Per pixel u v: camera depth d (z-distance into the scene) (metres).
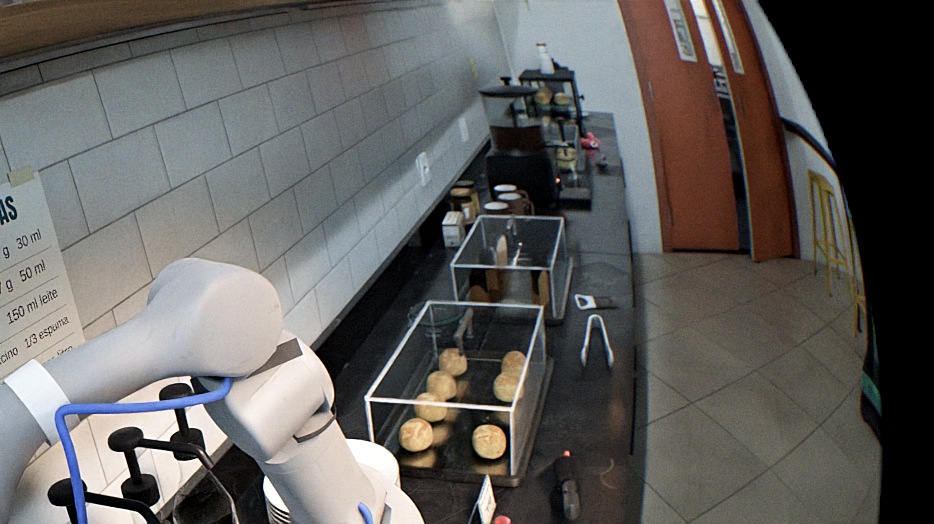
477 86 2.777
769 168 2.796
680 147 3.297
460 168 2.417
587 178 2.302
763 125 2.665
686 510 1.967
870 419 1.431
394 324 1.682
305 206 1.460
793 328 2.426
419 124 2.053
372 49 1.766
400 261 1.828
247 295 0.480
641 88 3.234
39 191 0.932
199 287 0.480
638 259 3.707
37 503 0.977
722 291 3.032
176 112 1.130
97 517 1.062
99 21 0.689
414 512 0.628
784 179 2.780
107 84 1.012
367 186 1.711
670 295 3.209
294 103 1.419
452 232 1.997
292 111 1.413
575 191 2.117
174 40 1.118
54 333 0.970
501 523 0.977
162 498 1.166
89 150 0.995
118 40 0.929
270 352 0.501
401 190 1.904
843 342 2.036
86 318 1.015
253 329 0.487
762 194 2.904
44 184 0.941
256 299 0.483
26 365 0.484
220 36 1.215
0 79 0.874
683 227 3.548
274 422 0.520
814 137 2.172
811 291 2.579
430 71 2.189
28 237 0.926
